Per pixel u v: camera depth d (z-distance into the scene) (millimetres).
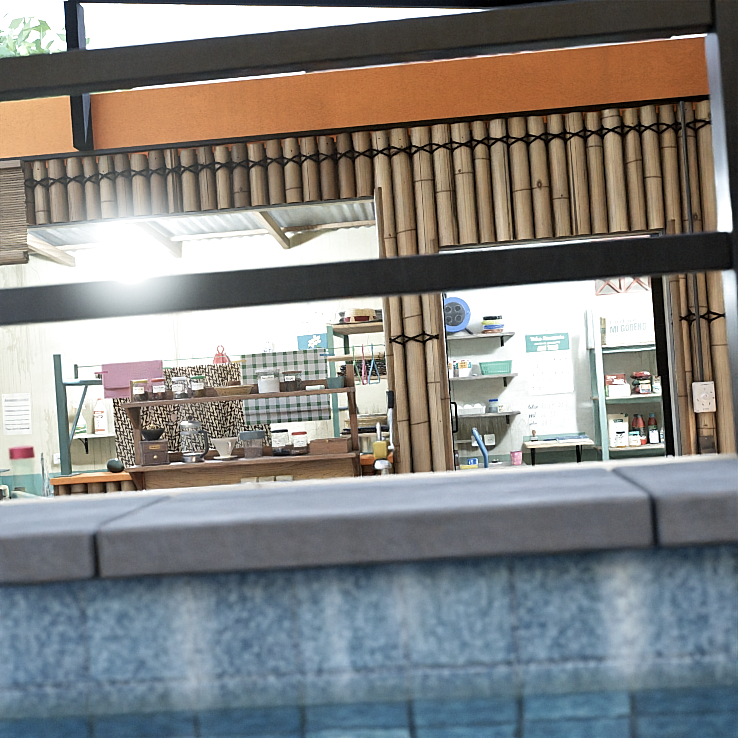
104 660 1022
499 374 7401
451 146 4892
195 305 1280
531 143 4843
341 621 1004
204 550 988
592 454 7567
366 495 1107
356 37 1265
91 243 7578
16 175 5061
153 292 1284
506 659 992
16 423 7902
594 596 985
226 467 4897
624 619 983
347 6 4846
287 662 1008
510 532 966
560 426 7585
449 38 1256
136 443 4905
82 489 5005
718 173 1261
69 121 5037
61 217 5010
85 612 1024
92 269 7858
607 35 1244
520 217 4839
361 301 7699
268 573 1010
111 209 4994
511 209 4859
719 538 951
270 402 5240
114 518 1076
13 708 1029
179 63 1282
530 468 1282
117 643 1021
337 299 1275
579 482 1086
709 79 1271
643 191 4816
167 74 1283
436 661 997
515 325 7611
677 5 1235
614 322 7226
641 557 982
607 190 4828
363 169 4892
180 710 1016
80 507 1198
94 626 1023
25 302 1297
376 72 4921
